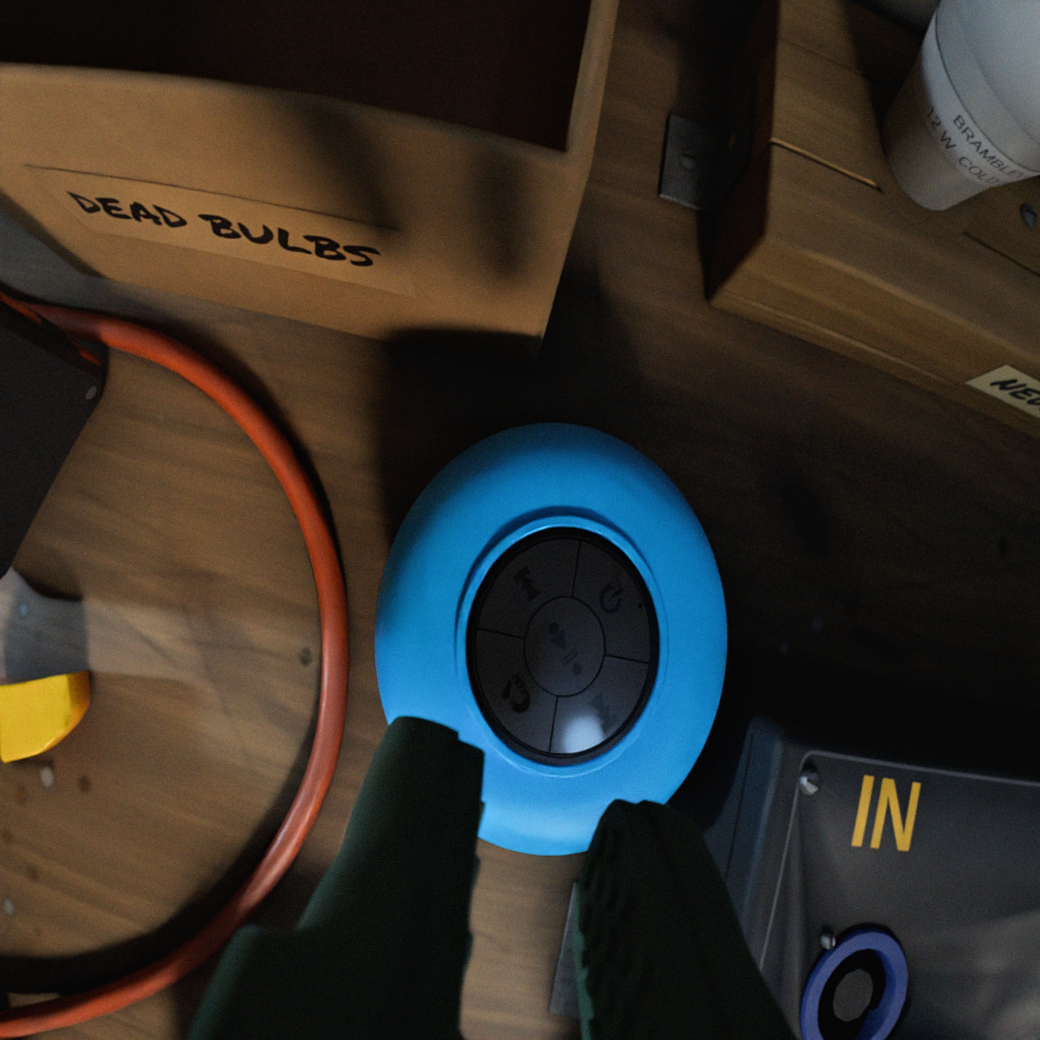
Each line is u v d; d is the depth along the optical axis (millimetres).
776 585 190
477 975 172
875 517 195
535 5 196
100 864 164
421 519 130
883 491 196
